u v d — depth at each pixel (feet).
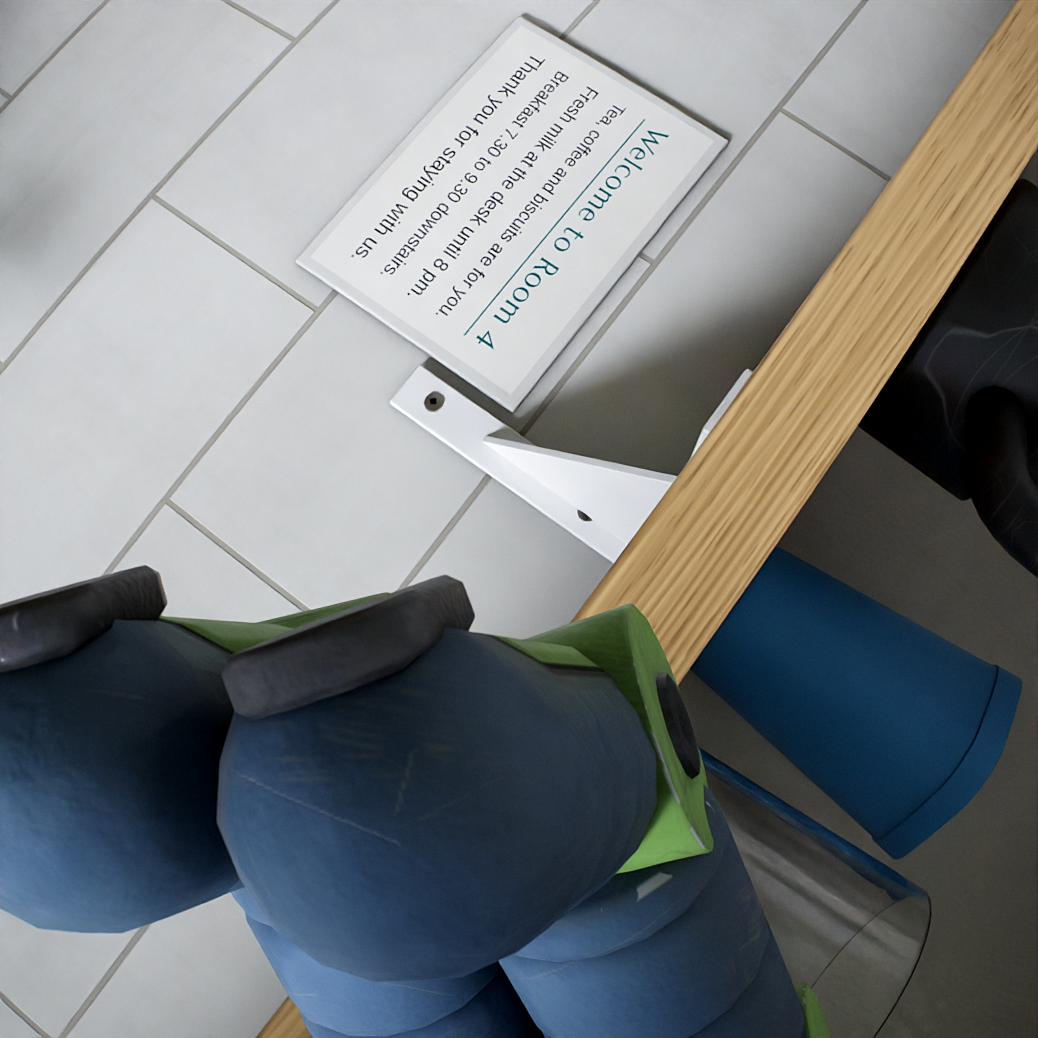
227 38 1.726
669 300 1.615
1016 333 1.054
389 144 1.676
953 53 1.720
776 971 0.223
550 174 1.648
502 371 1.577
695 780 0.214
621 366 1.592
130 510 1.547
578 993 0.206
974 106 0.889
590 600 0.797
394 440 1.568
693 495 0.813
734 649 1.231
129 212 1.654
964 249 0.858
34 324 1.613
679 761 0.204
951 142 0.881
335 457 1.563
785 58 1.713
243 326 1.609
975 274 1.059
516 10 1.733
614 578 0.799
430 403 1.558
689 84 1.700
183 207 1.654
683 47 1.716
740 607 1.226
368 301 1.604
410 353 1.597
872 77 1.706
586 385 1.586
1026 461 0.993
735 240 1.637
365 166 1.667
